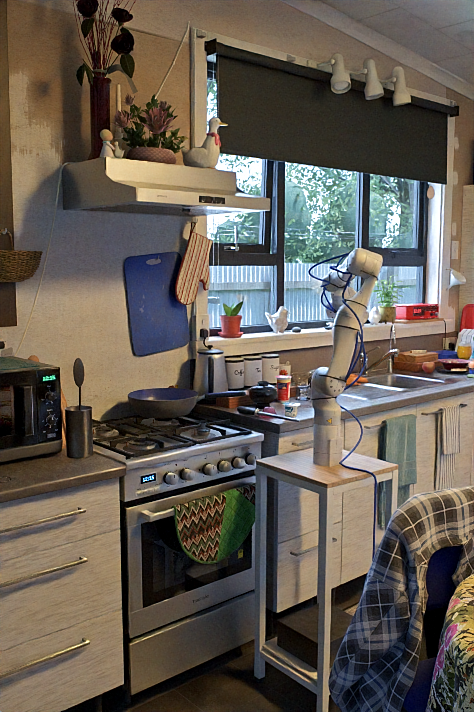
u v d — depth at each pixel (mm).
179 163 2989
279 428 2637
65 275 2695
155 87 2873
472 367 3721
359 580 3445
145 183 2495
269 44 3253
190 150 2748
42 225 2613
